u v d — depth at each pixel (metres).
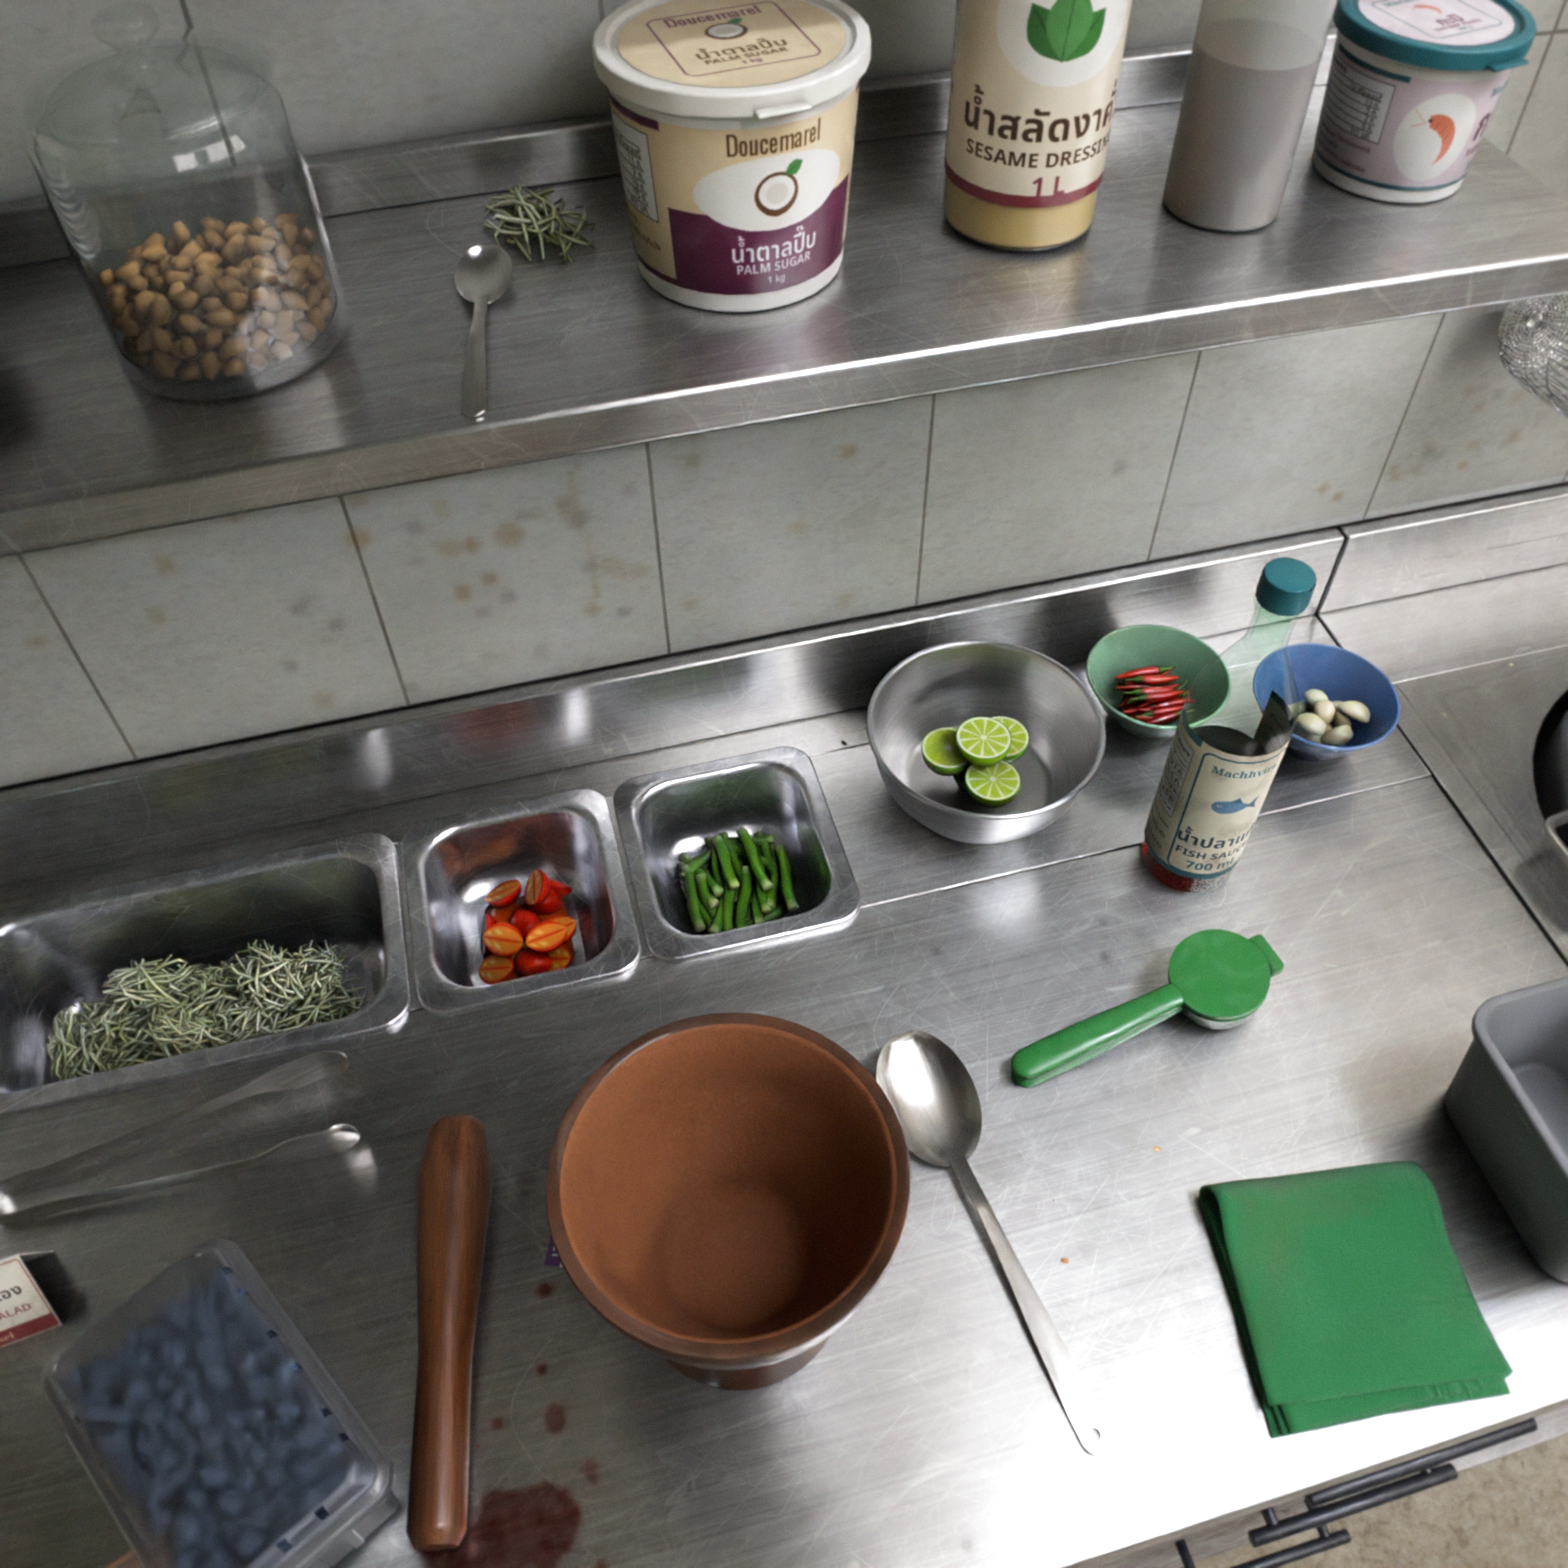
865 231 0.702
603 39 0.598
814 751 1.109
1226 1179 0.876
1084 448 1.002
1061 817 1.064
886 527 1.010
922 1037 0.918
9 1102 0.910
